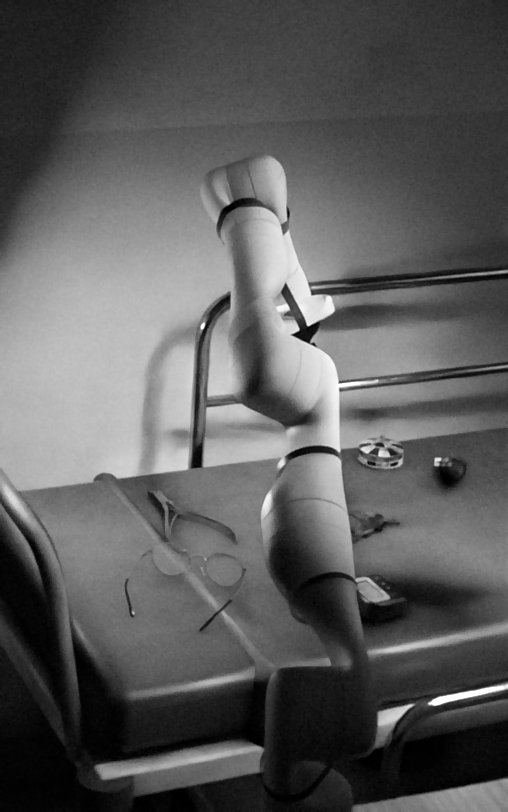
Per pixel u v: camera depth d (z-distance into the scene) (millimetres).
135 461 2938
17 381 2802
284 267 2227
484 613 2457
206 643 2342
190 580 2486
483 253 3065
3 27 2589
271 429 3021
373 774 2730
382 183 2937
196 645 2336
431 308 3062
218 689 2272
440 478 2826
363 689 1839
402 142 2924
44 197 2711
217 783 2745
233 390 2113
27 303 2762
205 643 2342
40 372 2813
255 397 2084
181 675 2269
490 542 2644
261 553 2571
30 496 2681
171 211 2804
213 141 2789
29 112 2653
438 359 3106
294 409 2104
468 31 2899
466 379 3145
